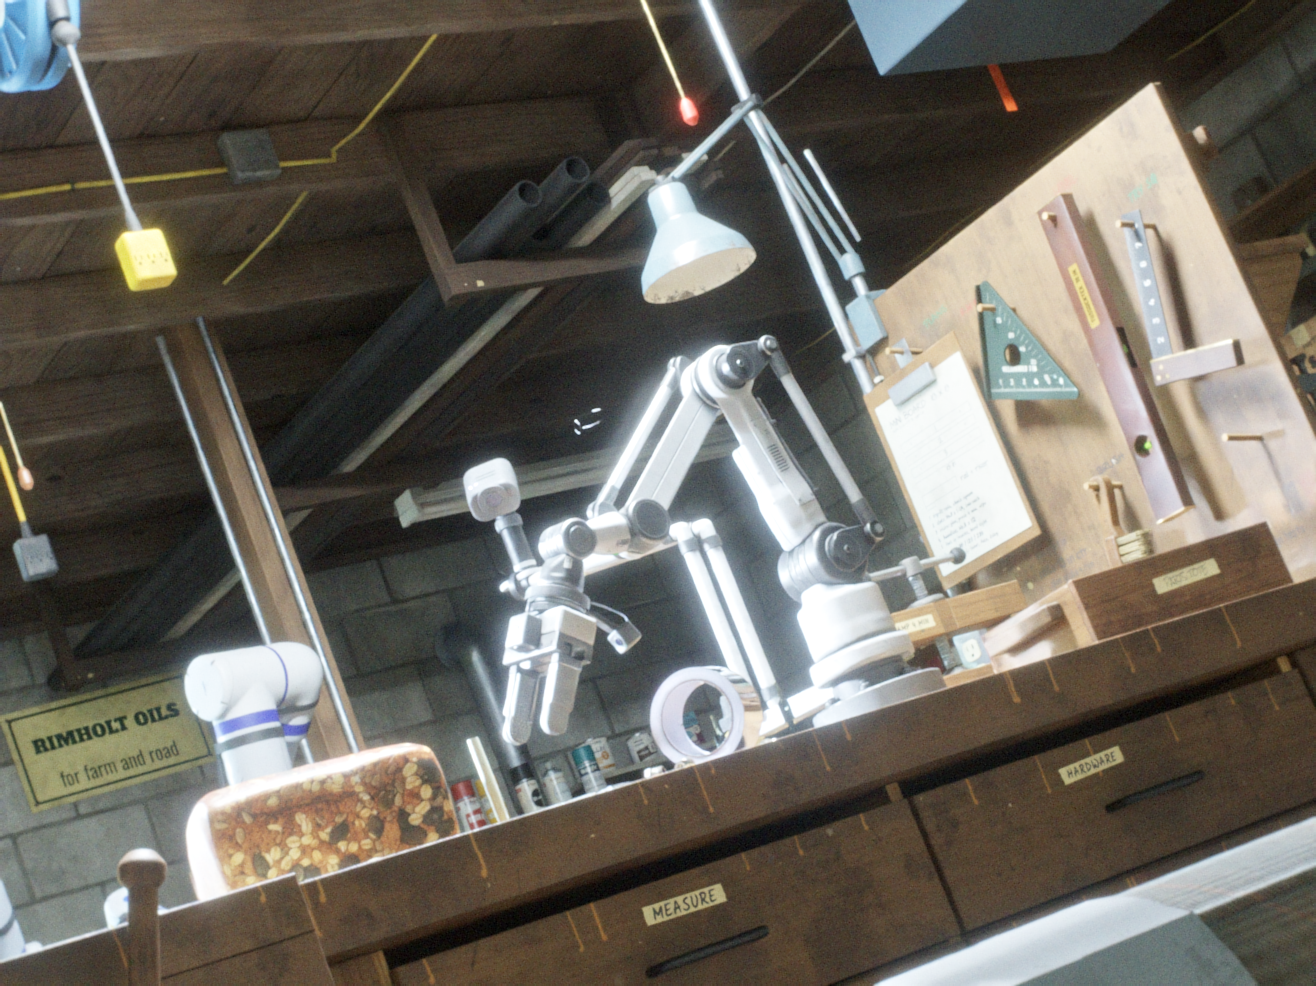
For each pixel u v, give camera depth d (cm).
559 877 238.6
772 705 309.9
